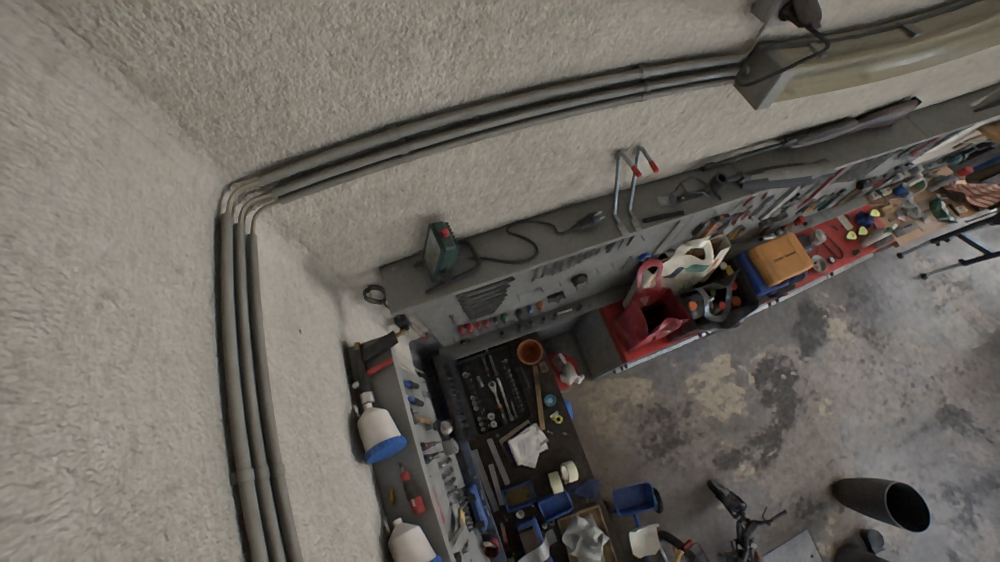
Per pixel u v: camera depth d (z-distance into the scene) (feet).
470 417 6.215
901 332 9.488
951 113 4.061
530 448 6.094
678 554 6.214
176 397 1.123
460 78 1.804
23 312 0.749
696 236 5.585
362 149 1.912
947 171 8.220
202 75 1.270
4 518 0.643
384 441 2.462
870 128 3.950
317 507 1.755
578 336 9.422
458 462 5.686
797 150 3.775
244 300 1.650
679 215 3.440
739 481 8.243
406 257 3.325
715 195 3.403
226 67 1.287
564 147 2.635
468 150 2.339
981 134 6.577
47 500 0.693
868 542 7.245
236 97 1.422
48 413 0.735
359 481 2.363
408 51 1.561
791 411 8.812
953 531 7.557
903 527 6.461
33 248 0.804
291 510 1.431
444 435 5.444
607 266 5.369
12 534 0.646
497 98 2.012
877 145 3.839
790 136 3.648
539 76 1.959
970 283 10.058
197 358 1.295
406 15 1.398
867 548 7.357
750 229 6.450
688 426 8.807
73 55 1.034
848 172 5.356
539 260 3.285
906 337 9.424
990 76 3.931
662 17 1.800
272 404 1.603
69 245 0.887
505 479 5.974
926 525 6.312
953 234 8.877
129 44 1.072
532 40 1.725
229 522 1.144
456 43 1.608
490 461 6.099
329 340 2.743
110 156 1.100
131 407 0.934
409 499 2.502
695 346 9.564
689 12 1.805
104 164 1.068
